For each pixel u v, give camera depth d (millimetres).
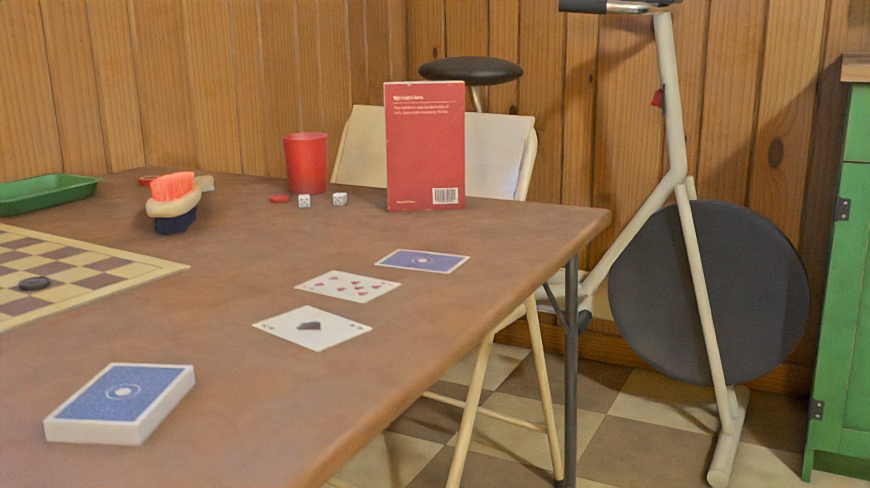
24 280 804
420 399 2109
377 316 720
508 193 1423
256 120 1769
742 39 1945
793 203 1988
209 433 523
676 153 1762
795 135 1947
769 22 1909
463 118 1070
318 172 1191
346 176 1624
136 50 1449
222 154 1681
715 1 1950
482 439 1909
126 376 574
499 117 1462
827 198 1952
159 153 1523
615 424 1970
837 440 1652
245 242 958
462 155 1084
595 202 2213
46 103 1295
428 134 1071
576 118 2176
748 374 1818
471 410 1373
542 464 1801
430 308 738
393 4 2244
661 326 1881
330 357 636
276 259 890
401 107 1058
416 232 992
